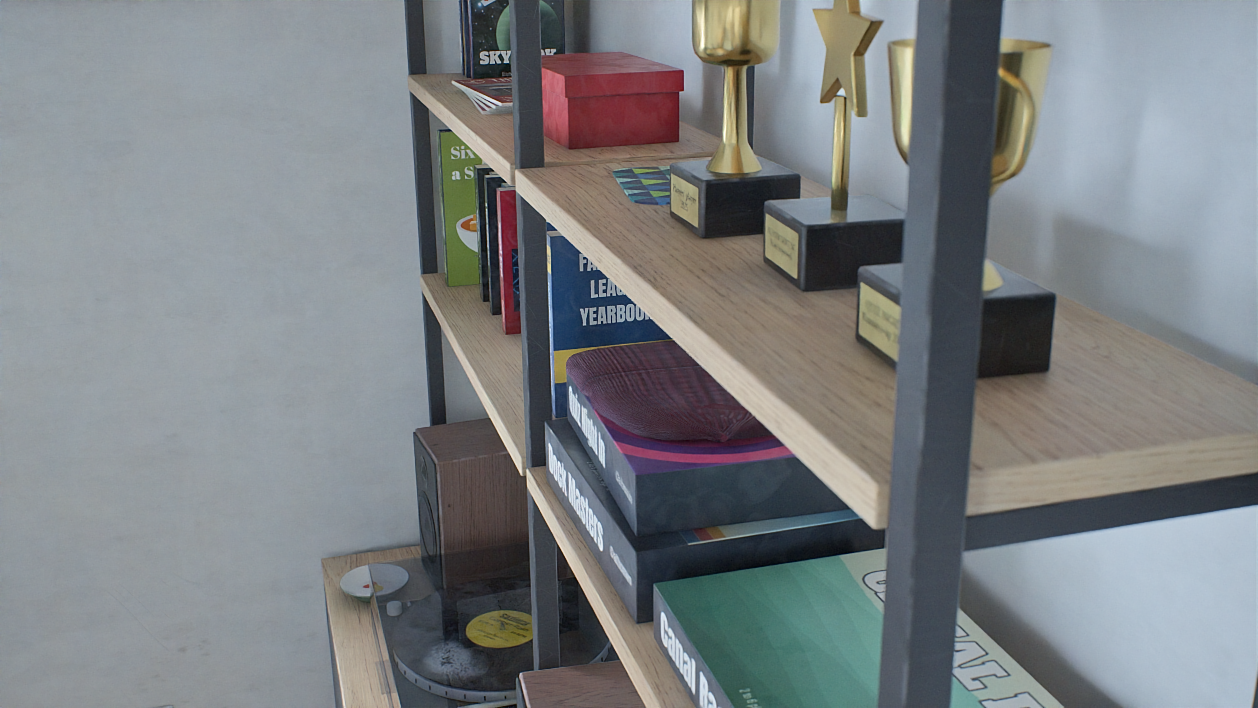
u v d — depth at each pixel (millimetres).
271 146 2032
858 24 824
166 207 2015
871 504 585
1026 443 621
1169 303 795
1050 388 691
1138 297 823
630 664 1033
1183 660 814
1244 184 725
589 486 1176
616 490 1135
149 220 2014
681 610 991
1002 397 679
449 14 2048
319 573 2266
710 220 1000
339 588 2129
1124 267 833
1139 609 852
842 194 885
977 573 1049
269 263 2085
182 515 2167
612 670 1434
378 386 2196
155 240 2025
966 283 530
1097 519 619
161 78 1958
